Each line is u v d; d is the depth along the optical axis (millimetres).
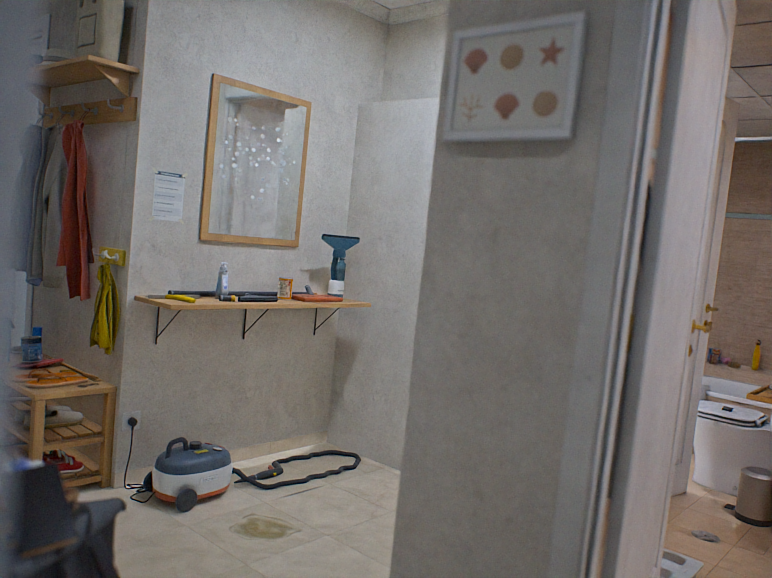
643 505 1846
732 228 5187
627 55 1453
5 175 357
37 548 1315
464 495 1738
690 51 1562
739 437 3616
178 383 3128
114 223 2959
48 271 3115
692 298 2202
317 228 3662
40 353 3137
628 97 1451
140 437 3014
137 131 2836
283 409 3642
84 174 2959
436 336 1801
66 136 3037
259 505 2933
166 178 2949
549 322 1585
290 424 3695
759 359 5056
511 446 1649
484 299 1703
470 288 1731
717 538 3066
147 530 2590
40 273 3175
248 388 3443
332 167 3688
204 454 2899
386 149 3636
